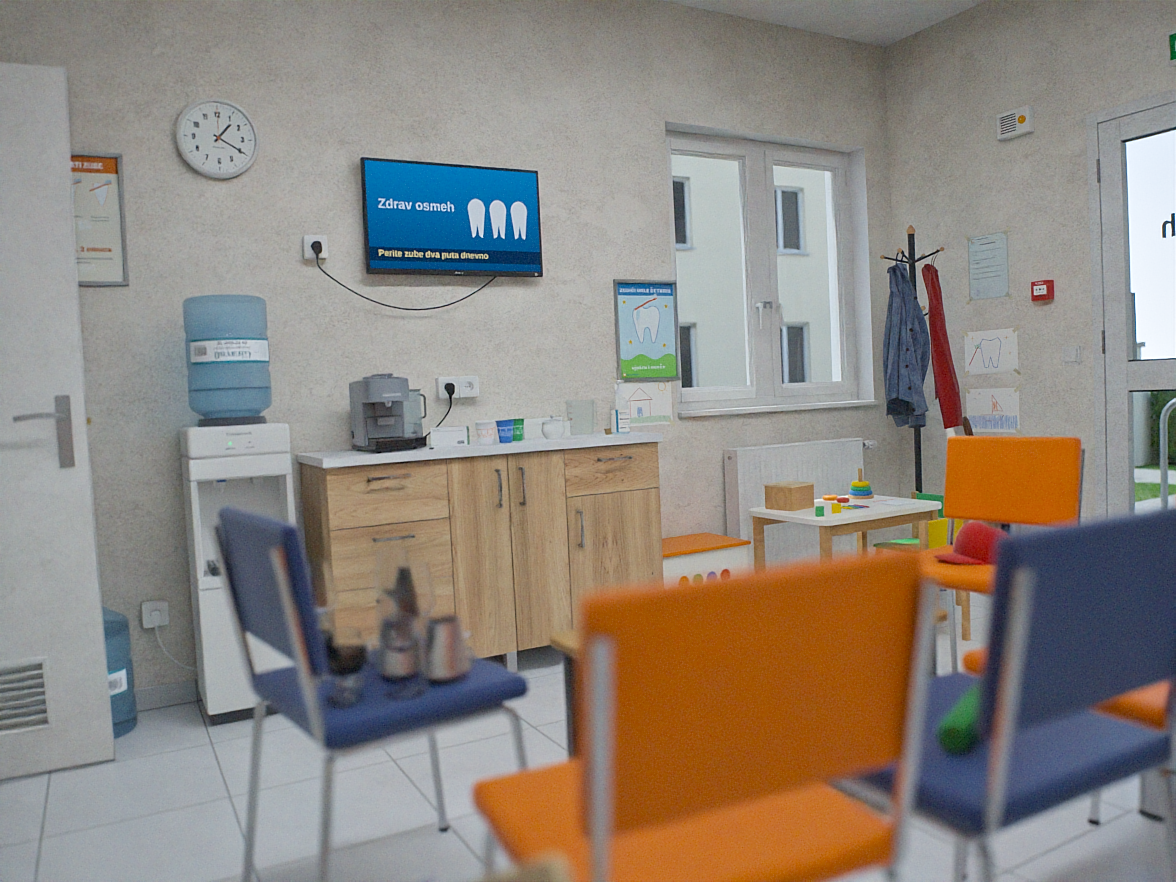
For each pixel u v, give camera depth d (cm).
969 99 428.3
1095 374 382.6
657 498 356.8
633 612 87.5
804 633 96.7
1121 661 120.6
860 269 474.9
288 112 328.0
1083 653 116.1
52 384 254.0
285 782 245.3
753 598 93.1
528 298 376.4
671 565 373.3
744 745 96.0
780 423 442.9
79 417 257.4
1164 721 141.1
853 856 104.9
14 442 250.1
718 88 420.4
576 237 386.4
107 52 298.7
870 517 356.8
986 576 243.0
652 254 405.0
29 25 287.3
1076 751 127.1
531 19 373.7
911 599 102.3
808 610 96.4
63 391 255.3
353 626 300.2
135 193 304.4
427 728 164.4
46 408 253.5
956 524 341.8
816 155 464.7
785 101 440.0
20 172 248.7
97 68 297.5
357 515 299.9
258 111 323.0
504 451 322.8
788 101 440.9
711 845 106.9
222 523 179.3
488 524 322.6
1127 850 187.1
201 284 315.5
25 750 252.9
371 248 338.1
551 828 113.2
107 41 298.6
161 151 307.9
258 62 322.4
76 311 256.2
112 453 303.2
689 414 413.1
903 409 434.4
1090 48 373.3
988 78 418.1
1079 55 377.9
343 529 298.0
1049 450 265.5
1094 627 116.2
